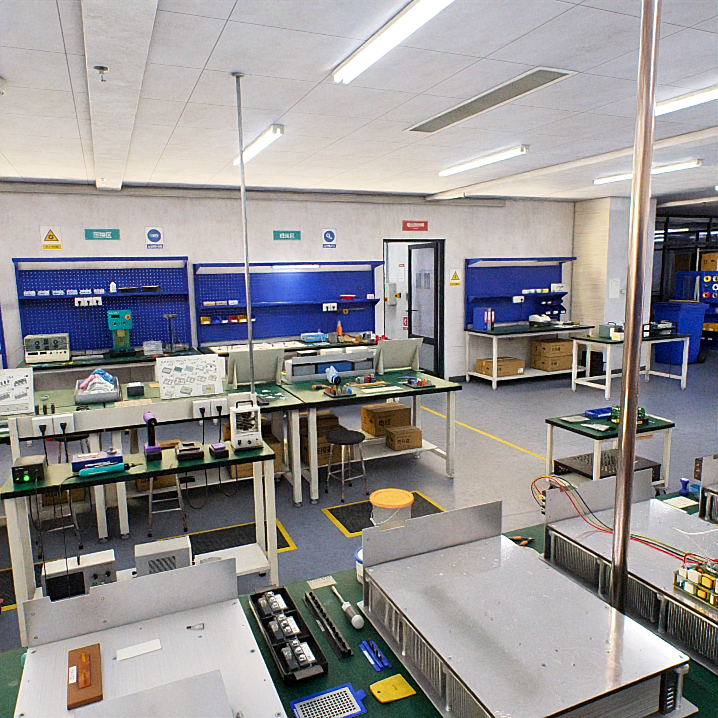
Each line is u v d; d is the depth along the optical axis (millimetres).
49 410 4011
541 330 8203
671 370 9285
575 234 9127
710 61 2834
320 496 4415
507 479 4693
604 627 1270
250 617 1542
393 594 1414
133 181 6235
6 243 6158
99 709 968
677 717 1164
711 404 7028
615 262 8672
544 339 8967
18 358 6350
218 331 7125
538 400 7404
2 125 3795
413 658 1323
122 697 994
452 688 1166
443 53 2661
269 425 4873
